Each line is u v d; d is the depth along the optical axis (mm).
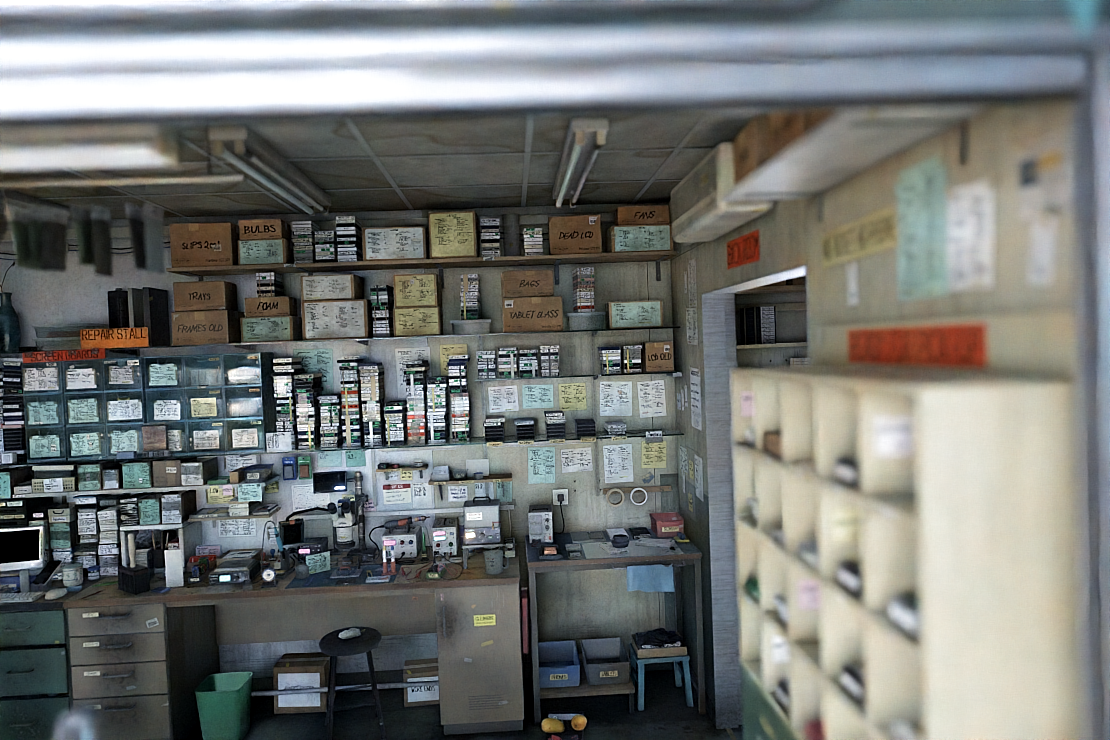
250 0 902
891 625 1366
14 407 3971
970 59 1040
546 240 4326
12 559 3858
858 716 1492
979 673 1237
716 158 2627
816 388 1635
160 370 3995
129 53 951
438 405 4088
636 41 981
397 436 4099
